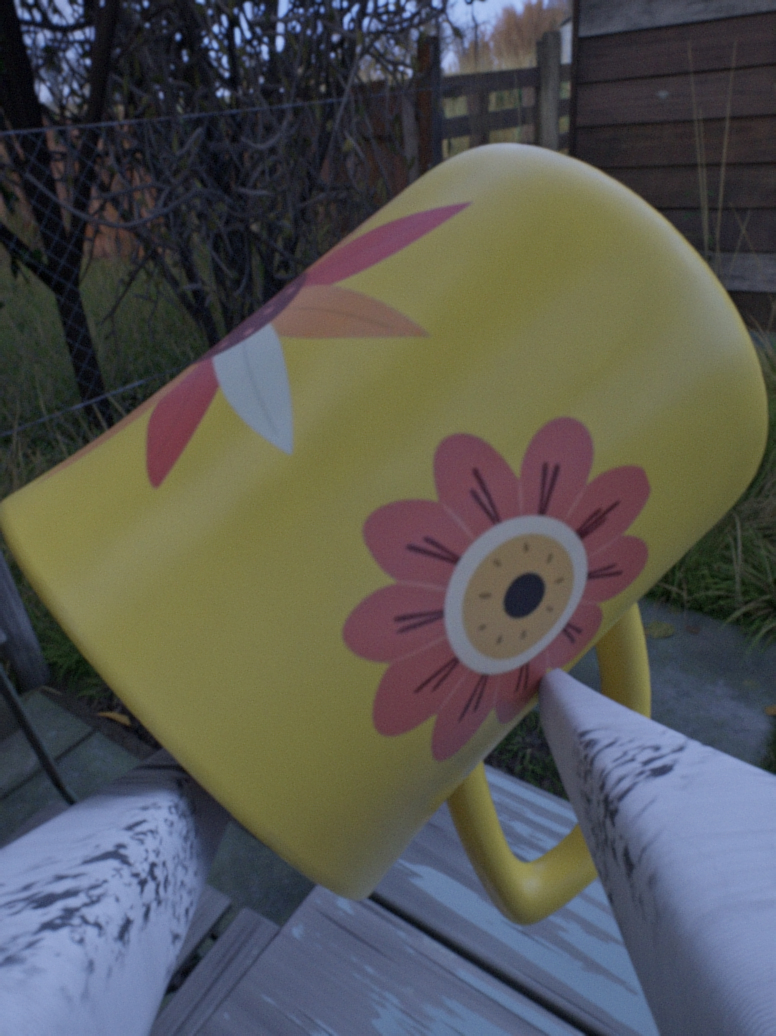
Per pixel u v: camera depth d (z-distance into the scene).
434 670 0.099
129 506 0.097
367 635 0.094
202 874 0.091
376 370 0.101
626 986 0.317
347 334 0.104
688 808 0.069
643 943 0.066
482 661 0.103
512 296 0.103
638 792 0.074
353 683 0.094
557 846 0.152
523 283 0.104
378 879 0.113
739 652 1.504
